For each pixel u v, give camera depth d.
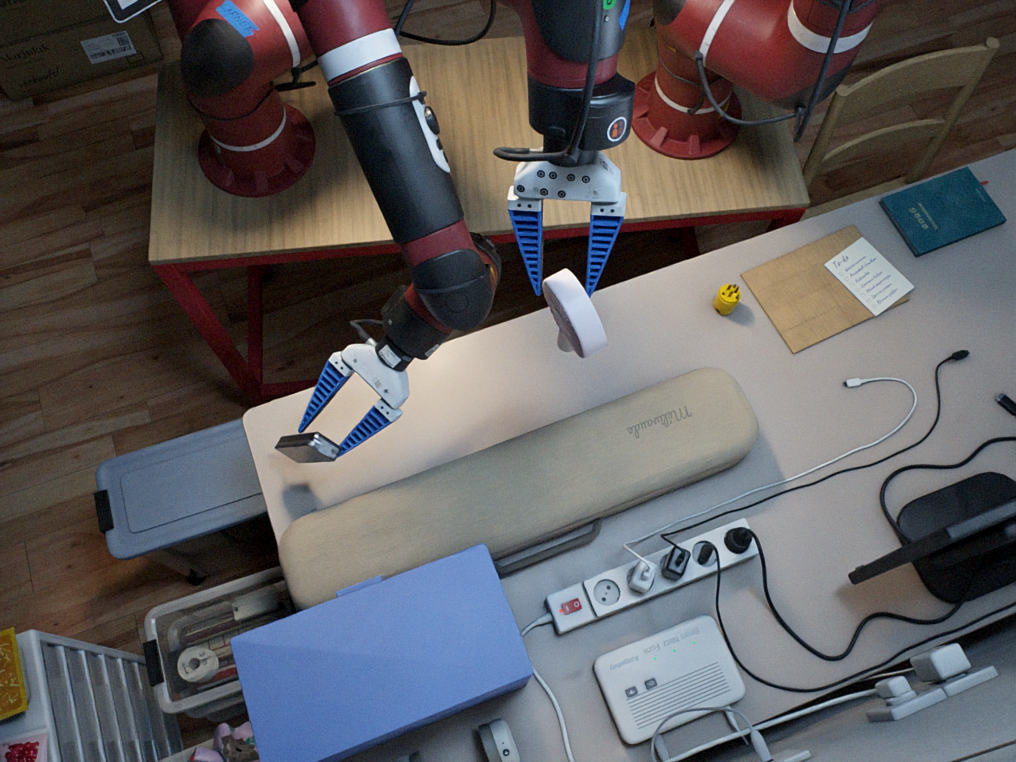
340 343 2.264
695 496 1.354
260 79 1.256
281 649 1.049
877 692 1.089
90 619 1.993
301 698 1.028
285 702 1.026
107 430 2.167
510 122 1.588
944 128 1.766
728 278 1.502
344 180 1.537
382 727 1.017
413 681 1.037
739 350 1.450
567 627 1.242
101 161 2.474
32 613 1.997
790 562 1.316
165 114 1.588
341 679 1.037
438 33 2.665
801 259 1.513
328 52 0.895
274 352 2.252
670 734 1.223
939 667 1.040
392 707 1.025
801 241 1.532
